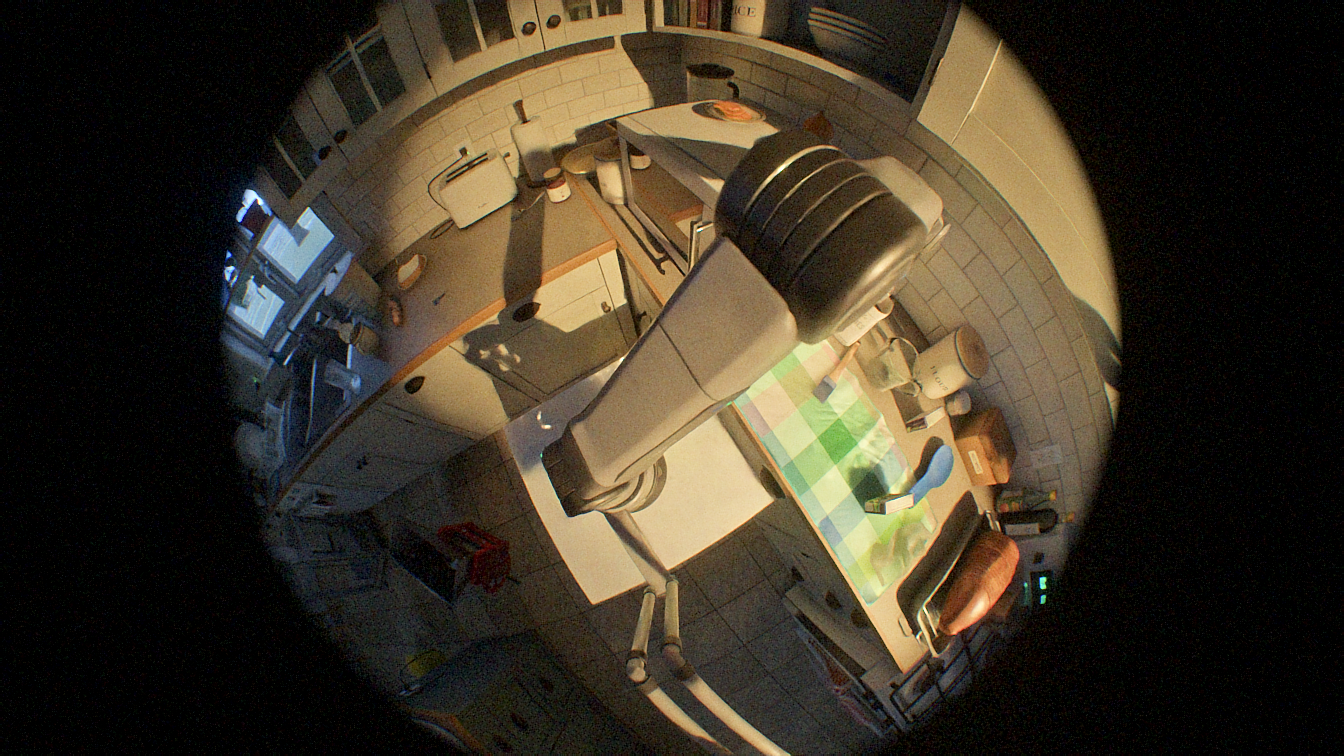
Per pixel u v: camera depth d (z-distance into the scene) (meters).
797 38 0.331
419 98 0.303
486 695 0.324
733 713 0.118
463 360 0.775
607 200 0.784
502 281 0.686
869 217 0.073
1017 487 0.328
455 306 0.659
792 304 0.103
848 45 0.210
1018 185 0.109
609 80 0.757
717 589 1.066
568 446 0.243
